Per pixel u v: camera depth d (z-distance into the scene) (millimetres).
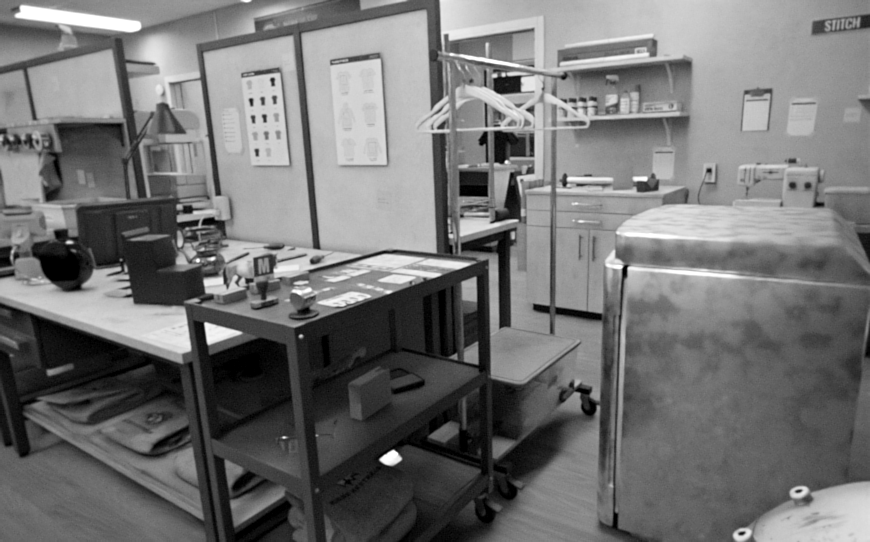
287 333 1160
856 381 1387
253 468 1345
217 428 1441
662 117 3758
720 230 1601
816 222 1678
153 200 2512
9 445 2523
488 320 1768
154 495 2131
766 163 3624
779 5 3411
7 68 3373
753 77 3564
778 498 1540
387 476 1620
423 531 1627
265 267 1472
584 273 3877
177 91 7148
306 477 1229
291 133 2657
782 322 1441
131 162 2788
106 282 2179
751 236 1496
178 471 1869
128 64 2785
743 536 169
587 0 4032
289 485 1275
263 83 2674
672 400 1628
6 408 2376
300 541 1503
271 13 5817
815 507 170
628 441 1725
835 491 175
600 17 4007
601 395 1760
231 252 2705
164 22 6836
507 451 2074
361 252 2565
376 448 1396
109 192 2964
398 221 2404
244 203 2968
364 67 2315
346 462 1314
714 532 1651
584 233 3816
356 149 2434
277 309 1312
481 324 1763
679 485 1673
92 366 2785
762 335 1471
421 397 1644
